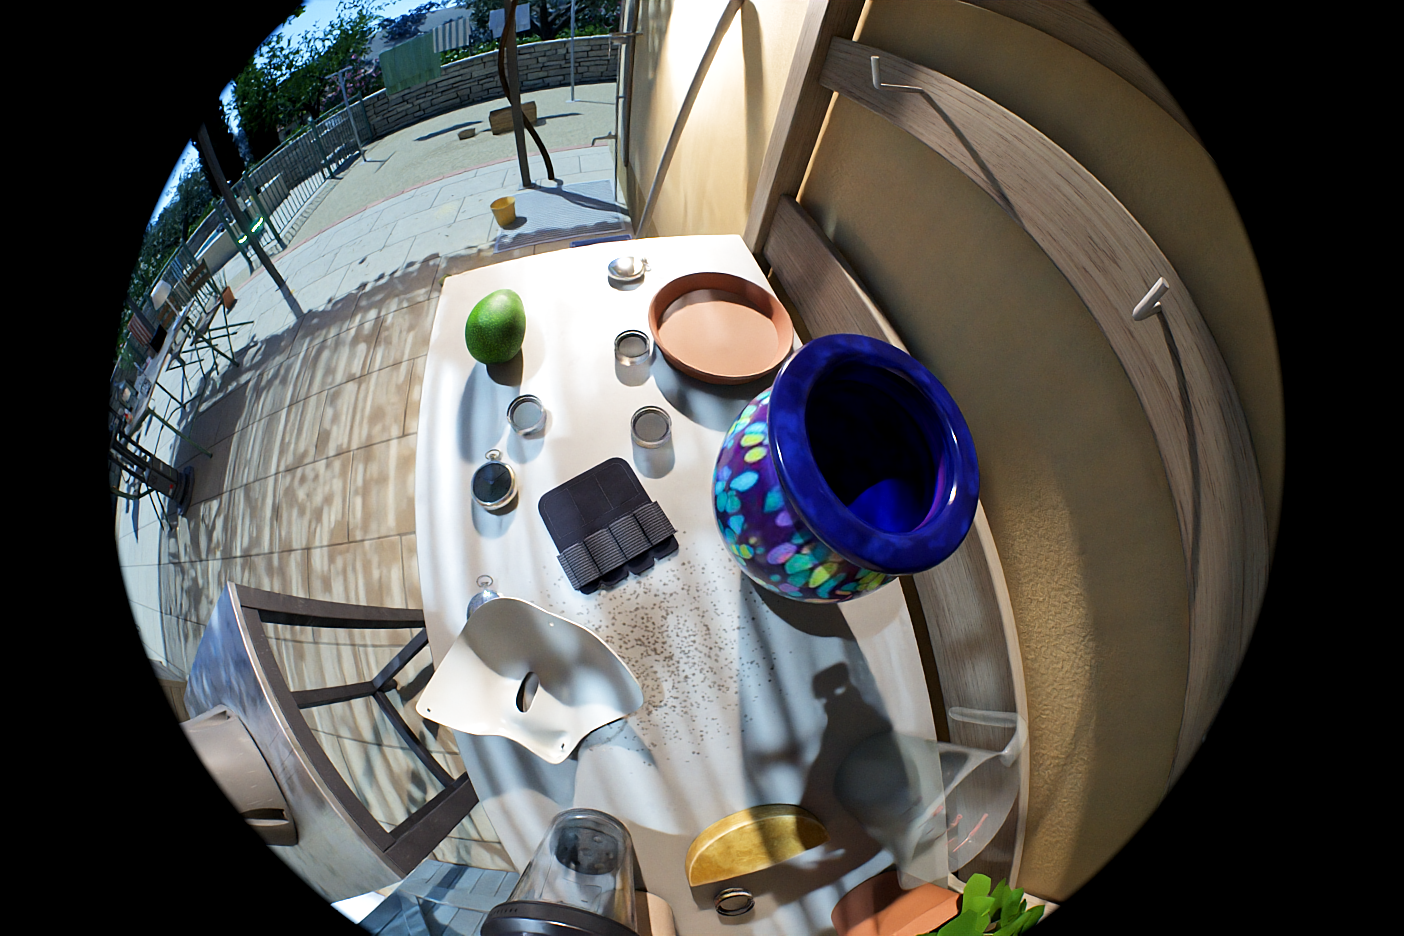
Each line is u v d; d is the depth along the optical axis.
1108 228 0.080
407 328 1.363
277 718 0.115
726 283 0.438
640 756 0.226
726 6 0.304
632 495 0.322
